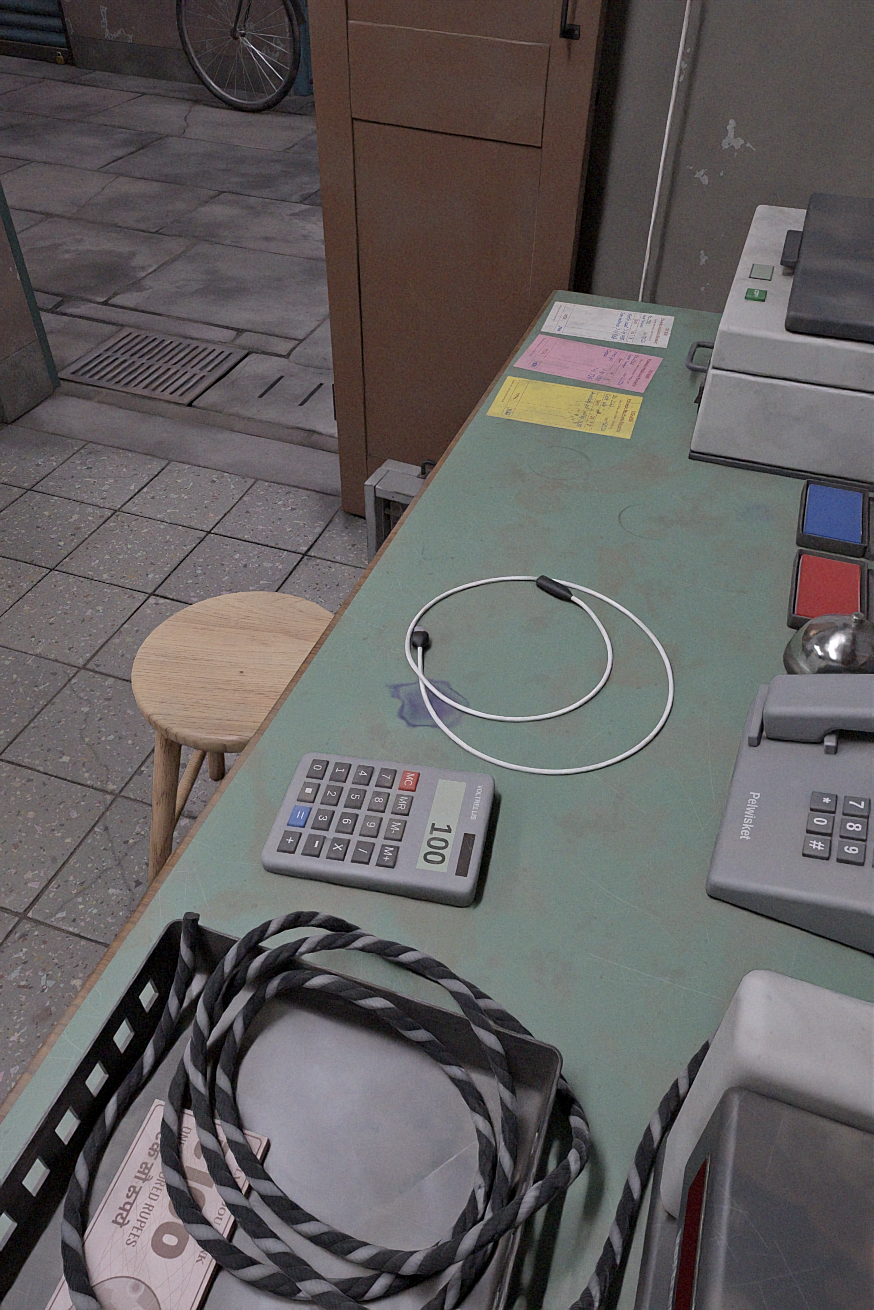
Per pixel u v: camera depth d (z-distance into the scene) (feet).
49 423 8.337
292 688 2.457
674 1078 1.718
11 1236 1.468
